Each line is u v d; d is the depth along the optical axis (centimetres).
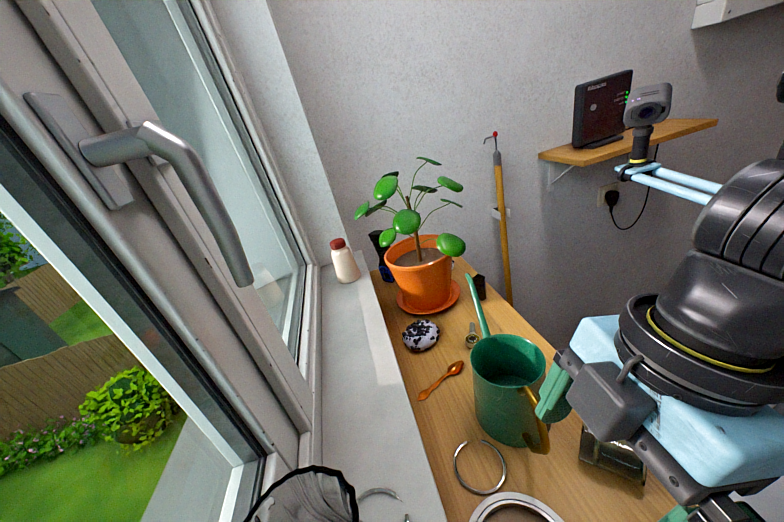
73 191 18.9
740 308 14.3
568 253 127.3
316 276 78.2
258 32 64.3
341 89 86.0
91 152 18.9
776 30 103.0
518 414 42.3
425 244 81.4
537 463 43.3
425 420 52.5
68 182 18.7
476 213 111.1
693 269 15.9
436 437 49.6
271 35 64.8
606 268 134.8
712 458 15.3
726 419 15.9
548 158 101.0
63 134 18.1
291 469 34.4
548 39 90.8
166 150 19.5
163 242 24.5
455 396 55.0
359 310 65.9
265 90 68.7
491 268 123.2
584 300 141.0
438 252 77.4
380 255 89.2
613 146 91.4
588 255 129.7
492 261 121.8
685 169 119.8
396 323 76.0
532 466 43.2
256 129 67.1
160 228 24.7
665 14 94.2
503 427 44.3
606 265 134.1
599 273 135.4
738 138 118.2
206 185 21.1
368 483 36.0
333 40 81.0
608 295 142.4
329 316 66.7
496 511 39.5
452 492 42.8
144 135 19.0
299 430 38.7
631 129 101.6
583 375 19.6
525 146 103.6
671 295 16.8
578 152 94.7
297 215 78.4
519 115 98.7
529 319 139.8
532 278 129.5
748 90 110.3
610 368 19.3
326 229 85.4
